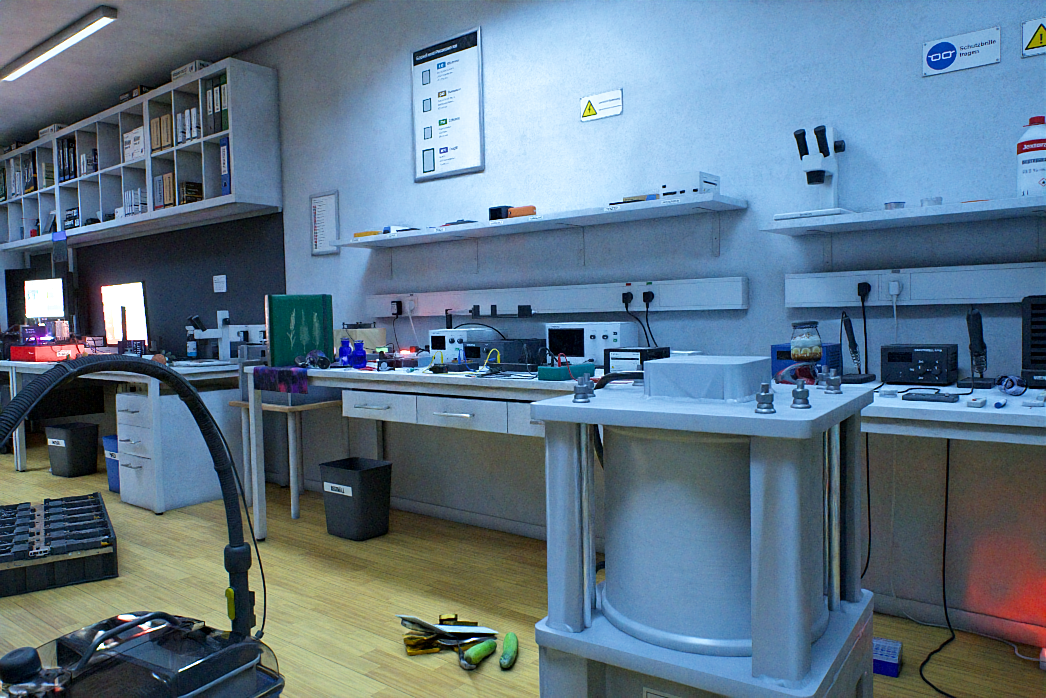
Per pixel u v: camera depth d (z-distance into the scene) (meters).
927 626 2.353
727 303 2.683
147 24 4.171
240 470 4.341
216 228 4.897
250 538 3.470
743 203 2.651
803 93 2.541
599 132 3.051
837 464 1.240
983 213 2.056
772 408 1.032
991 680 2.008
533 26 3.231
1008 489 2.230
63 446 4.919
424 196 3.697
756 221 2.665
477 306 3.061
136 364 1.455
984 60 2.210
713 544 1.100
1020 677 2.020
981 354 2.069
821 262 2.532
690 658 1.095
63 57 4.656
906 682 2.008
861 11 2.415
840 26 2.457
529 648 2.265
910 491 2.397
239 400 4.075
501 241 3.404
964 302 2.222
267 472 4.671
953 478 2.319
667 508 1.123
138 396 4.053
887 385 2.164
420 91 3.668
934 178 2.310
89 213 5.559
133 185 5.112
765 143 2.630
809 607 1.035
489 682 2.062
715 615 1.104
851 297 2.419
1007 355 2.214
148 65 4.838
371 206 3.947
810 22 2.515
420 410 2.703
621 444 1.184
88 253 6.145
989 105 2.211
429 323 3.721
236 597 1.657
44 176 5.928
